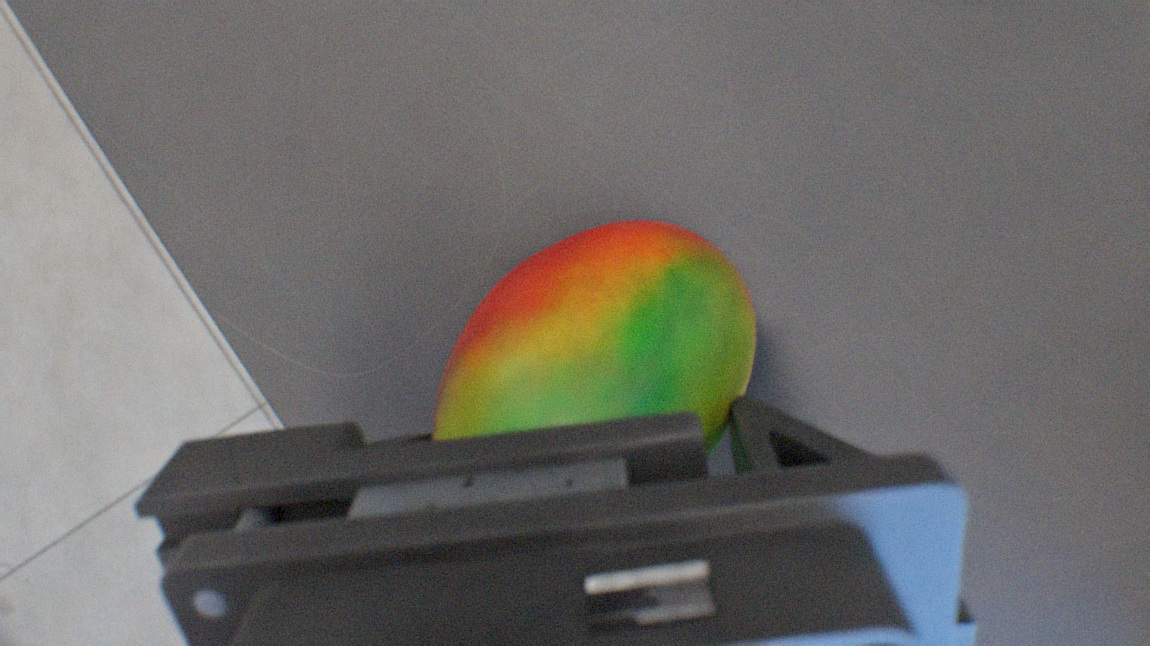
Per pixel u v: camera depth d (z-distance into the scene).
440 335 0.231
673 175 0.225
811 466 0.104
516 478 0.115
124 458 1.068
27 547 1.084
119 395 1.061
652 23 0.221
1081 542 0.230
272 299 0.231
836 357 0.227
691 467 0.117
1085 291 0.224
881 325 0.226
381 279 0.230
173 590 0.105
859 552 0.095
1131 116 0.219
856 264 0.225
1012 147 0.221
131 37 0.226
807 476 0.102
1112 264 0.223
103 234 1.043
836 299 0.226
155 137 0.228
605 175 0.225
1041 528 0.230
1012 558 0.231
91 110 0.228
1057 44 0.218
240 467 0.123
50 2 0.226
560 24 0.222
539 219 0.227
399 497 0.115
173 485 0.121
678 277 0.166
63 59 0.227
